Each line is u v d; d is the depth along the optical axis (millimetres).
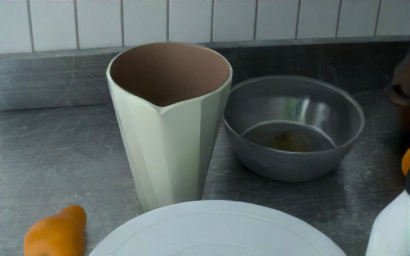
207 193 873
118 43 1017
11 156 926
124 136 761
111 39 1012
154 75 812
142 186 792
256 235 693
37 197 854
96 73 1014
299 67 1068
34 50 1000
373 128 1013
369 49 1070
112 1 978
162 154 737
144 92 813
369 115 1044
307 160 849
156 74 812
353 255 782
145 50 796
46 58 986
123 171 906
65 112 1025
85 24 991
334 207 856
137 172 780
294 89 1002
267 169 878
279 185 891
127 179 892
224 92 724
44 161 919
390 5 1057
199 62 800
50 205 842
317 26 1057
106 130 987
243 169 918
